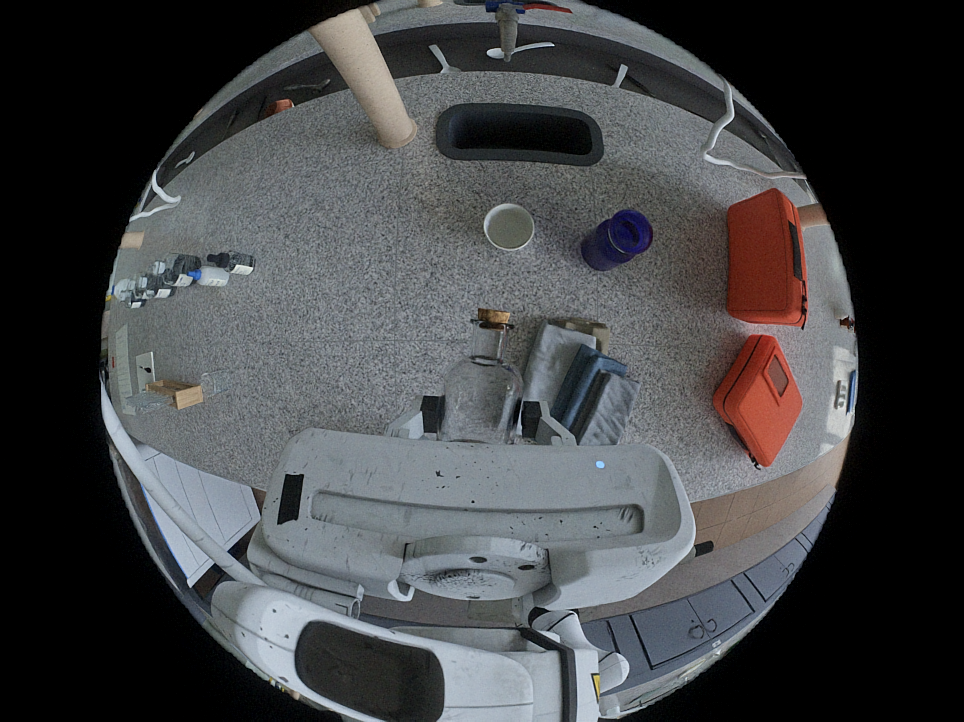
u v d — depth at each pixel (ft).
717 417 1.520
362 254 1.472
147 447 2.398
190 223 1.456
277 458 1.644
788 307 0.903
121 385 1.691
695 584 4.030
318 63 1.489
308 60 1.376
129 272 1.518
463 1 1.145
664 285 1.438
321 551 0.313
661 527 0.346
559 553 0.329
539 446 0.495
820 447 1.520
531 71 1.558
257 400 1.599
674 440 1.546
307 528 0.335
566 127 1.430
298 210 1.444
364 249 1.468
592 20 1.111
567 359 1.448
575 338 1.422
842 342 1.369
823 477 4.544
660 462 0.452
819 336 1.399
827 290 1.330
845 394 1.387
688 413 1.523
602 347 1.452
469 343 1.514
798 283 0.861
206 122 1.451
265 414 1.608
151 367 1.602
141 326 1.582
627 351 1.492
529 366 1.468
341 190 1.426
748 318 1.258
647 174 1.355
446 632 0.220
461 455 0.469
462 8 1.151
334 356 1.545
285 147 1.384
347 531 0.343
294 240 1.468
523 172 1.390
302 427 1.607
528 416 0.597
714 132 0.788
